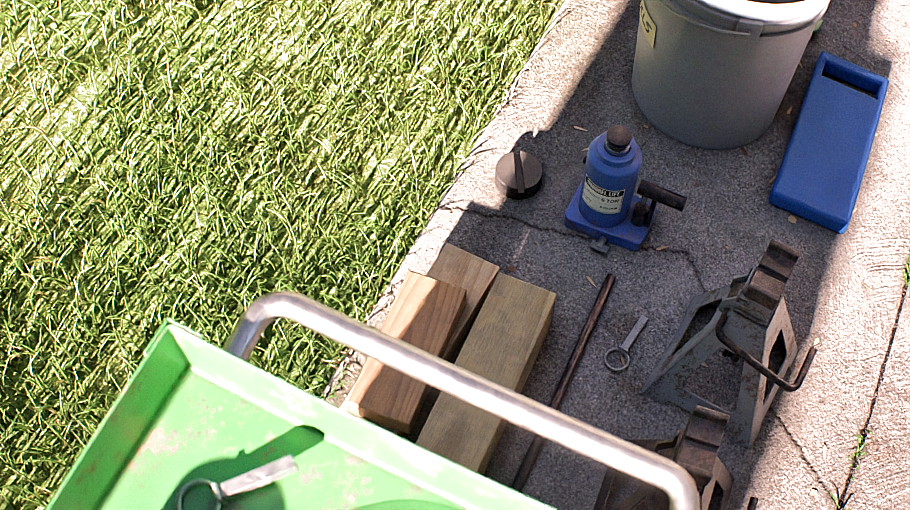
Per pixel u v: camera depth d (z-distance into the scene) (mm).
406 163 1666
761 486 1390
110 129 1682
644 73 1661
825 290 1558
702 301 1477
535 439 1413
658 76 1620
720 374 1482
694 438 1132
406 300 1454
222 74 1759
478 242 1594
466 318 1484
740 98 1571
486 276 1520
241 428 806
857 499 1376
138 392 765
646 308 1538
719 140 1671
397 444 738
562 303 1541
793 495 1382
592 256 1584
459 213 1622
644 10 1575
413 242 1584
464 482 738
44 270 1529
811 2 1390
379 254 1580
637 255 1586
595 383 1473
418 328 1431
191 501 772
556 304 1540
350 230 1594
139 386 763
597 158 1475
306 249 1583
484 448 1327
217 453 794
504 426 1418
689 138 1683
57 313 1501
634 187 1525
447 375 768
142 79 1771
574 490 1388
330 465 792
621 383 1473
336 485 783
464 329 1490
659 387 1441
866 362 1492
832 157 1652
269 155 1678
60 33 1794
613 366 1487
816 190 1616
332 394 1458
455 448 1326
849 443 1422
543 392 1465
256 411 814
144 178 1614
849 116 1701
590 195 1532
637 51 1675
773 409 1452
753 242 1602
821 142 1668
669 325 1523
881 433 1430
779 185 1619
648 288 1556
